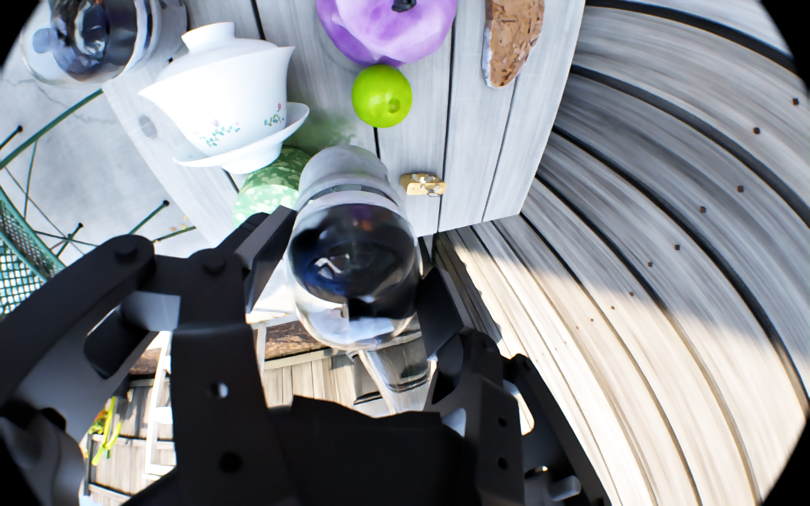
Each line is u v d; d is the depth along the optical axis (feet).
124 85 0.359
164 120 0.489
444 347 0.258
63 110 0.904
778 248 0.245
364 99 0.519
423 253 3.015
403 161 0.869
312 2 0.418
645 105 0.637
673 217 0.679
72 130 1.091
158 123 0.486
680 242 0.649
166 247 2.640
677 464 0.549
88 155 1.361
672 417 0.655
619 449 0.966
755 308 0.348
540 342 1.816
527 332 1.997
